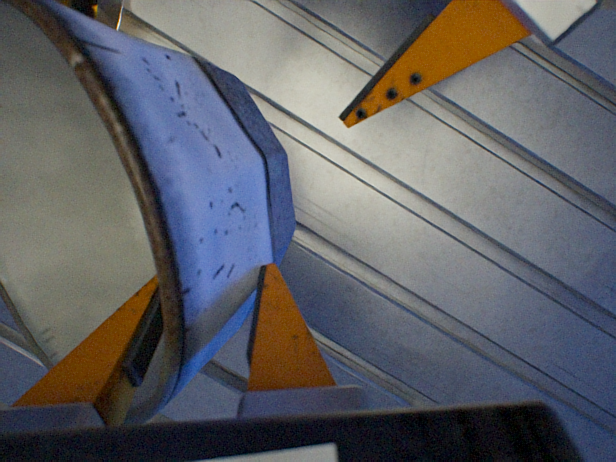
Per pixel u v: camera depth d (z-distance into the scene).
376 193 0.199
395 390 0.222
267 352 0.081
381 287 0.218
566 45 0.184
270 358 0.080
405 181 0.197
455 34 0.086
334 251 0.216
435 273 0.203
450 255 0.202
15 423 0.070
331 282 0.207
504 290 0.203
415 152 0.195
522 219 0.197
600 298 0.202
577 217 0.196
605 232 0.197
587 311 0.215
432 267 0.203
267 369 0.077
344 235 0.203
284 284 0.101
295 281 0.207
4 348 0.221
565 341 0.206
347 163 0.209
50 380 0.080
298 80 0.192
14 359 0.221
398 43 0.187
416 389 0.214
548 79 0.187
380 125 0.193
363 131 0.194
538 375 0.222
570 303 0.215
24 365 0.222
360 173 0.209
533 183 0.194
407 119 0.192
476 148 0.193
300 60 0.190
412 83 0.093
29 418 0.071
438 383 0.213
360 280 0.207
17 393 0.225
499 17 0.082
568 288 0.203
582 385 0.209
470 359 0.210
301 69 0.191
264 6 0.199
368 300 0.207
